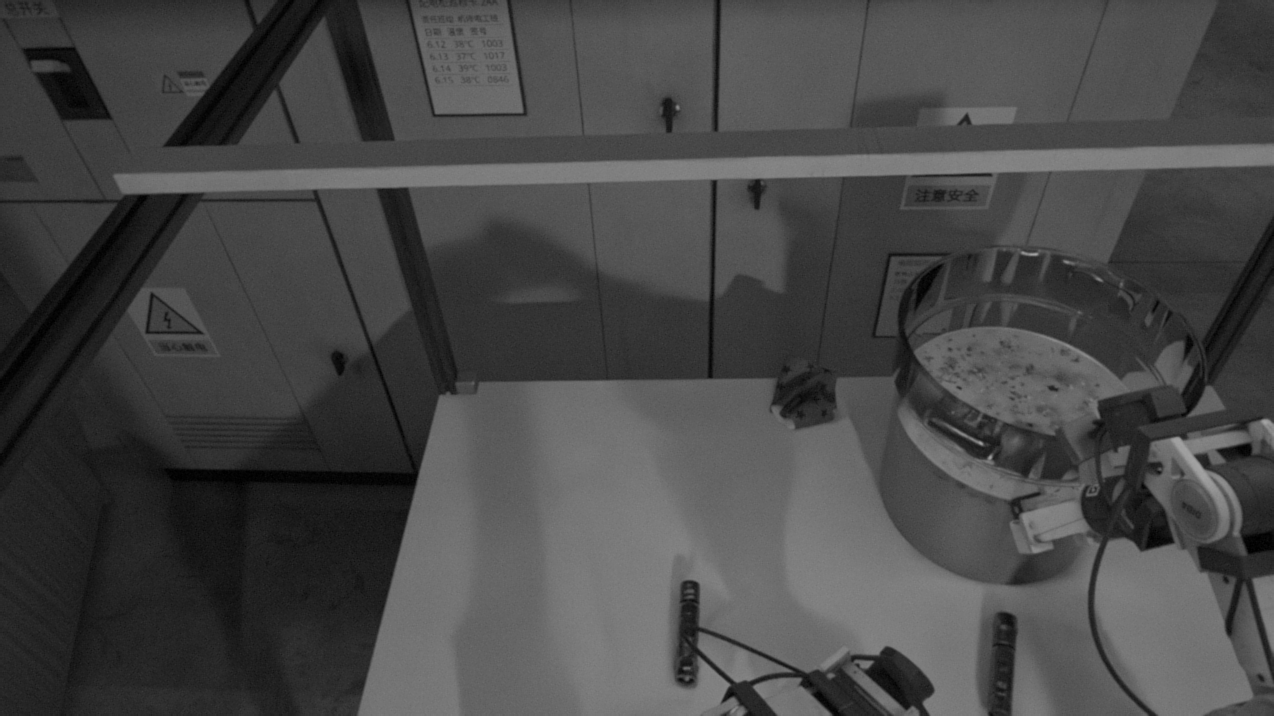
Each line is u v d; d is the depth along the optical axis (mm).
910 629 1045
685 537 1154
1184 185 3057
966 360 1105
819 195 1512
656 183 1516
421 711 1002
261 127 1485
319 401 1980
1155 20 1267
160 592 2079
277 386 1952
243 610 2033
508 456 1267
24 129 1517
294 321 1806
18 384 464
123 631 2009
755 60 1347
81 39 1392
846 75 1355
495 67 1379
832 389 1325
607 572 1121
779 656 1029
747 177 569
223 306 1788
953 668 1009
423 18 1330
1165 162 552
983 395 1062
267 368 1912
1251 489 597
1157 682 985
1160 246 2824
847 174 565
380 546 2142
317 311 1782
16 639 1749
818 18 1295
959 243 1565
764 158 559
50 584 1915
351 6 938
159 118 1485
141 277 565
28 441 465
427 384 1917
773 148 566
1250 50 3737
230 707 1867
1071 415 1032
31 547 1875
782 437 1268
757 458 1242
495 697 1010
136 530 2212
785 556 1126
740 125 1427
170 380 1960
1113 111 1370
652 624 1066
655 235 1594
